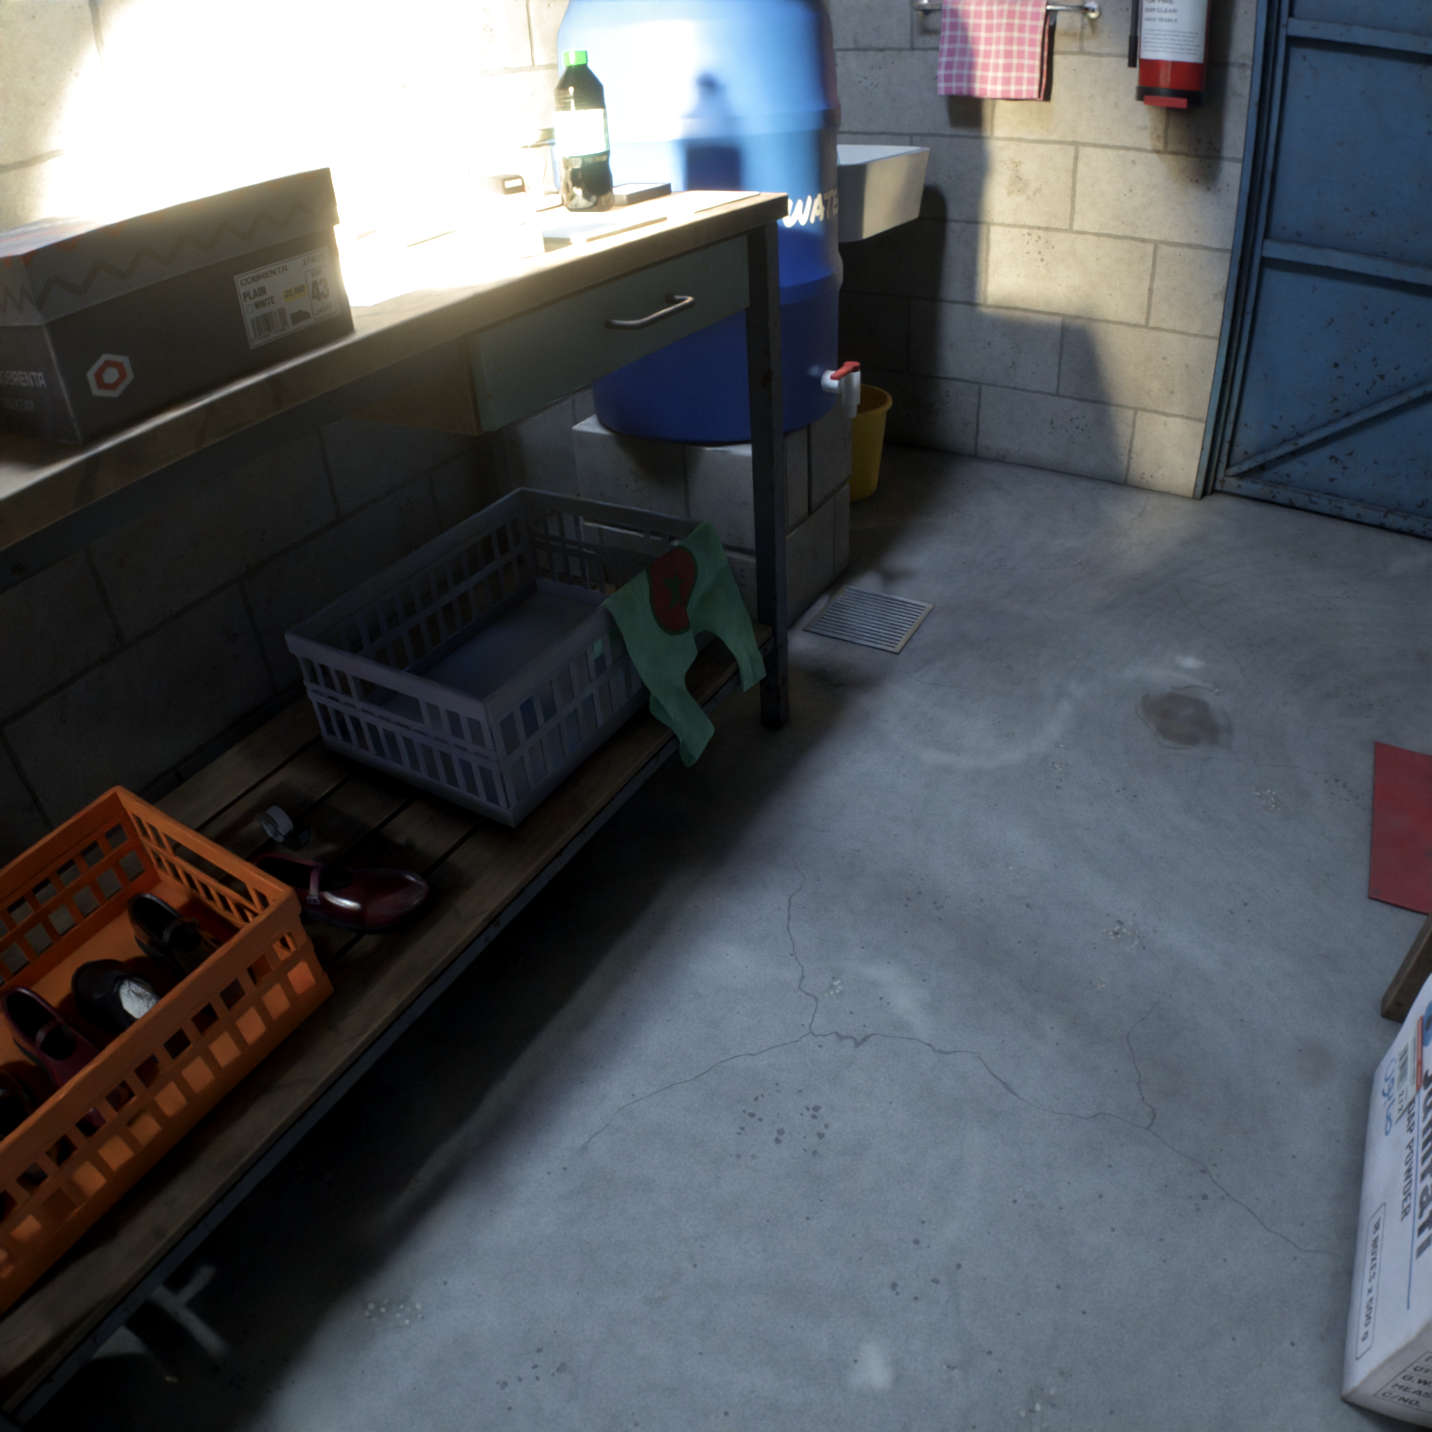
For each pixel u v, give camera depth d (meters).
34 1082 0.927
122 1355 0.875
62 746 1.206
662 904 1.405
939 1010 1.224
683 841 1.508
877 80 2.233
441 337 0.816
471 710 1.141
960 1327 0.896
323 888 1.145
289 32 1.177
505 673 1.523
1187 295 2.146
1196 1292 0.891
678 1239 0.998
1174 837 1.440
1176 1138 1.042
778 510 1.496
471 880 1.175
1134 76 1.936
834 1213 1.012
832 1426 0.826
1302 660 1.797
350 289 0.913
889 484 2.537
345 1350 0.898
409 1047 1.220
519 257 0.953
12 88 0.895
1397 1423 0.739
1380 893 1.297
